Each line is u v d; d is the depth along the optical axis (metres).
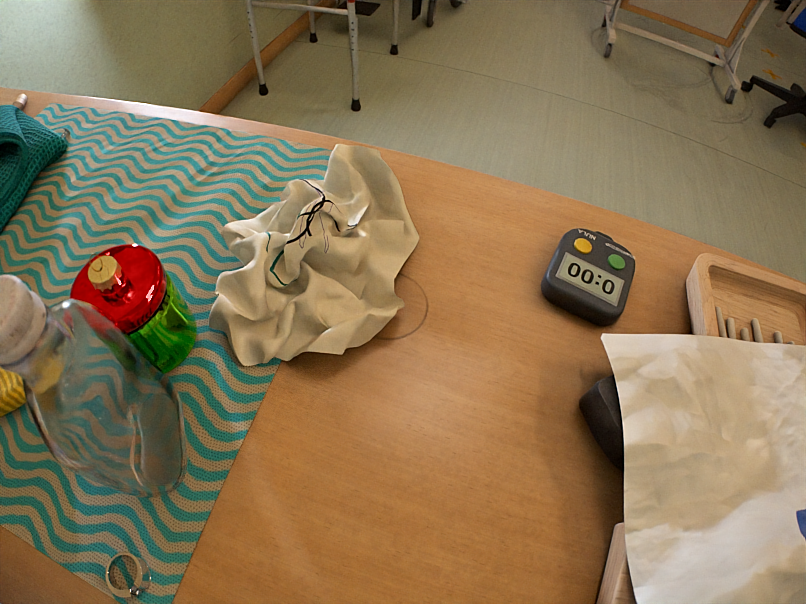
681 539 0.201
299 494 0.241
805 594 0.171
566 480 0.251
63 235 0.332
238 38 1.559
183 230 0.338
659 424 0.227
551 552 0.228
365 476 0.249
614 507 0.242
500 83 1.803
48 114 0.431
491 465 0.255
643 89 1.903
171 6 1.162
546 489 0.248
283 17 1.800
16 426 0.244
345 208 0.334
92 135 0.406
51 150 0.365
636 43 2.208
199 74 1.428
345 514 0.237
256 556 0.221
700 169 1.598
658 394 0.236
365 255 0.327
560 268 0.311
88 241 0.329
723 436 0.231
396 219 0.336
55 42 0.844
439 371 0.286
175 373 0.274
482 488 0.248
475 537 0.233
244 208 0.352
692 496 0.214
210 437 0.254
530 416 0.272
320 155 0.390
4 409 0.238
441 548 0.229
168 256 0.324
